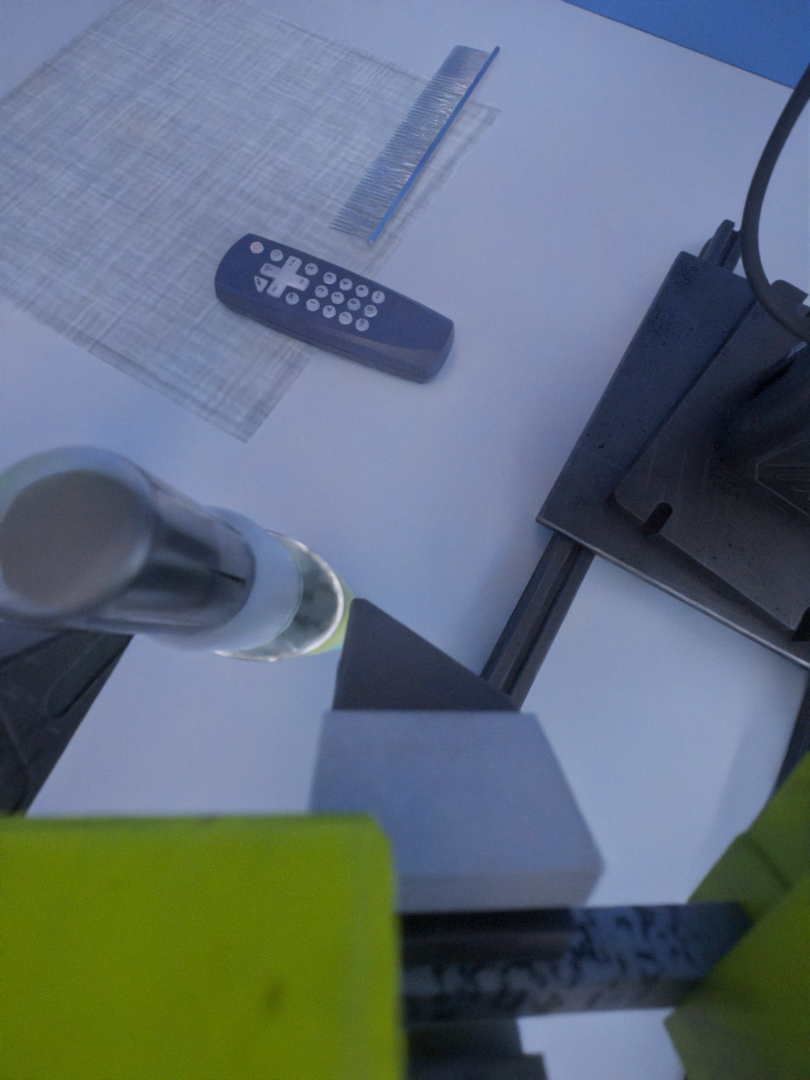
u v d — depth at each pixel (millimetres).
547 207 279
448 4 332
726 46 311
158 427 233
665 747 195
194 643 68
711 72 316
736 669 204
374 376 244
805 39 291
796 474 171
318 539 218
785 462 171
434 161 287
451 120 290
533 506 225
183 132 291
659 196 283
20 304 252
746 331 213
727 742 196
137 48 312
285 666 202
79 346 245
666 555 191
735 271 267
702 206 281
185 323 250
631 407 211
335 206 275
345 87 304
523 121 299
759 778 192
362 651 69
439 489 226
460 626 208
